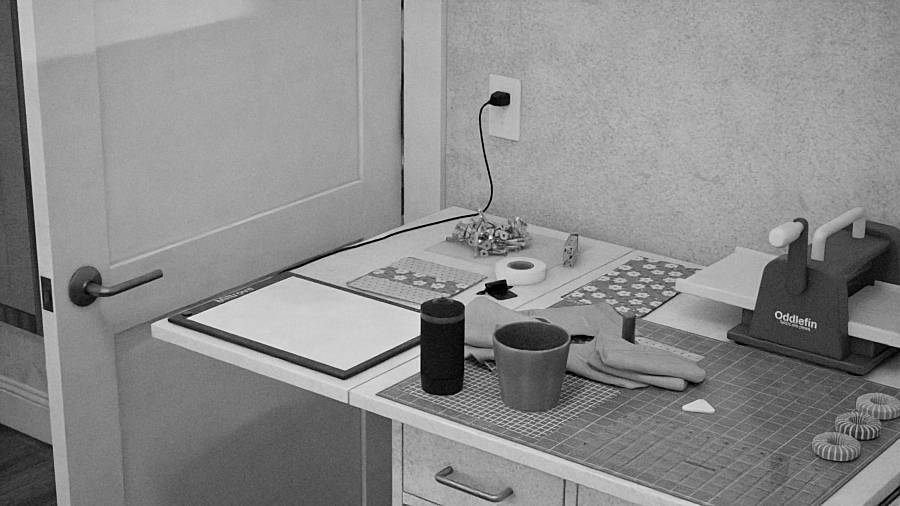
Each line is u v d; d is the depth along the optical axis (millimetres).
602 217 2928
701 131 2756
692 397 2252
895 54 2510
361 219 3116
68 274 2560
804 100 2624
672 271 2721
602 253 2817
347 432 3241
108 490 2730
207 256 2801
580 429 2154
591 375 2292
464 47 3020
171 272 2740
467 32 3006
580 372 2299
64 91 2477
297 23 2874
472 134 3062
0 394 4228
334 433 3208
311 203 2989
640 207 2872
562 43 2883
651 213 2861
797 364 2363
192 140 2730
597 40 2837
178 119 2694
